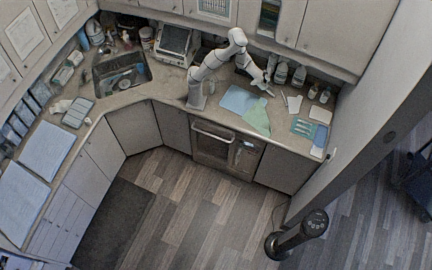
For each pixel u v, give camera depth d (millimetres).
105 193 2637
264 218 2610
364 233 2475
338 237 2481
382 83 1074
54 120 2074
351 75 1541
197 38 2192
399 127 905
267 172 2413
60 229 2046
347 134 1462
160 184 2787
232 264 2421
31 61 1551
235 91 2146
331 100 2109
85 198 2302
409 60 798
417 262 2246
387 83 1006
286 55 1673
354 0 1112
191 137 2461
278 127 2003
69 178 1982
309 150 1916
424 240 2351
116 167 2681
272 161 2215
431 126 3035
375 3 1056
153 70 2265
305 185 2200
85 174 2186
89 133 2020
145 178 2817
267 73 1834
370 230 2484
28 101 1957
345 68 1500
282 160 2134
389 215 2537
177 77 2223
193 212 2655
